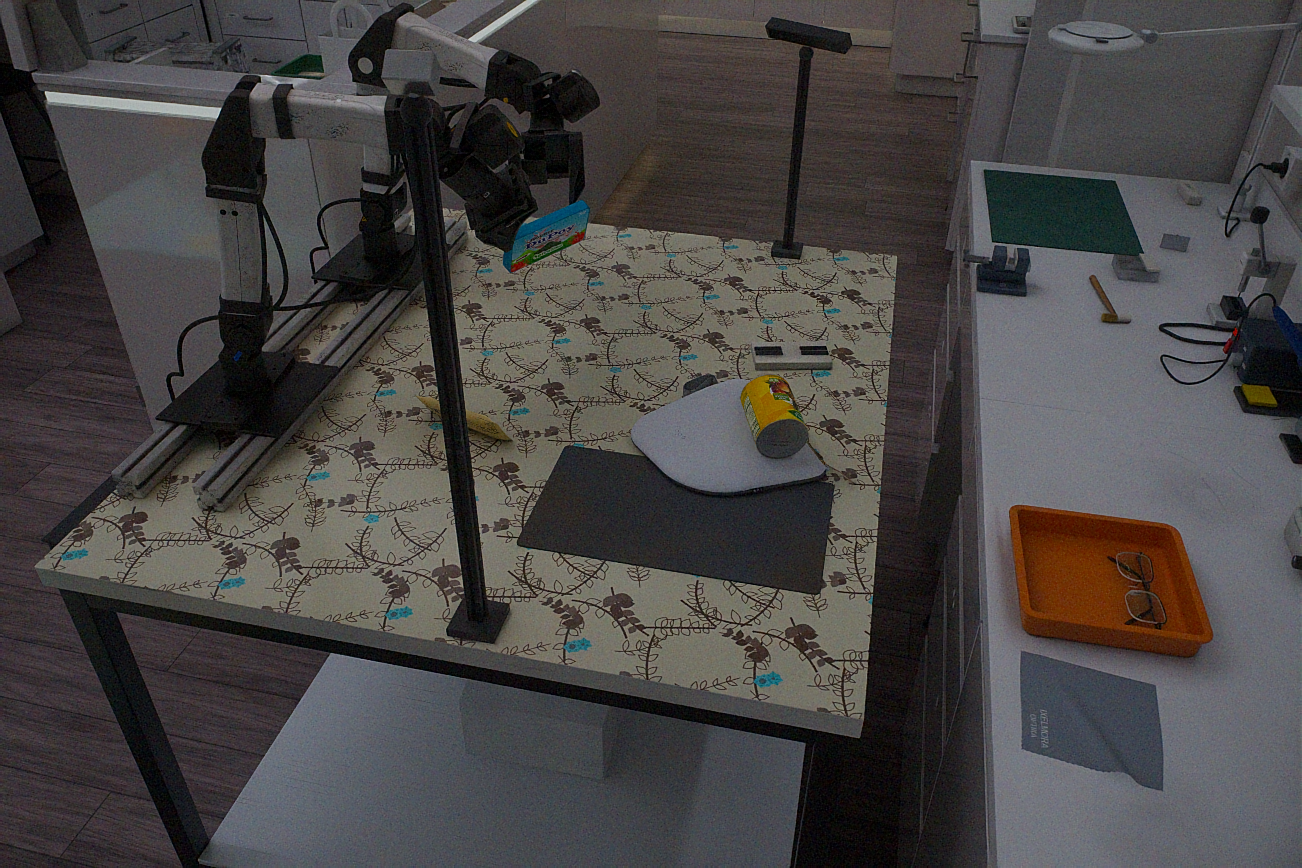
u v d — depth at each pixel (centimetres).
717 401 157.4
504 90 167.3
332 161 225.9
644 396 165.6
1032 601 125.7
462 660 122.7
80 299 376.5
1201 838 99.8
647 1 452.9
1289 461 150.6
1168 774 105.8
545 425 158.6
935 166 496.1
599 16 385.9
